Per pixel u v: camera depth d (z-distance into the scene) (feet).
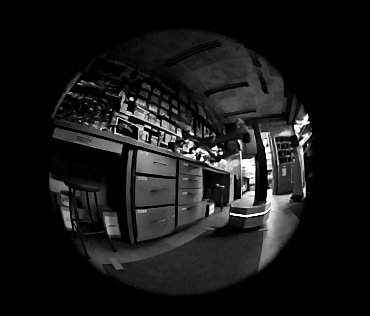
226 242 2.142
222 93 7.514
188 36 2.339
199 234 3.003
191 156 7.811
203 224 3.991
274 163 8.339
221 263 1.216
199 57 4.153
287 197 4.634
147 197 2.511
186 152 6.298
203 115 8.056
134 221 2.171
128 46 2.512
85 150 1.659
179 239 2.665
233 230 2.866
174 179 3.274
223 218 4.515
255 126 3.472
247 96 6.959
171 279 0.845
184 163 3.657
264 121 9.204
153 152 2.924
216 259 1.419
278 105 6.002
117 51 2.583
